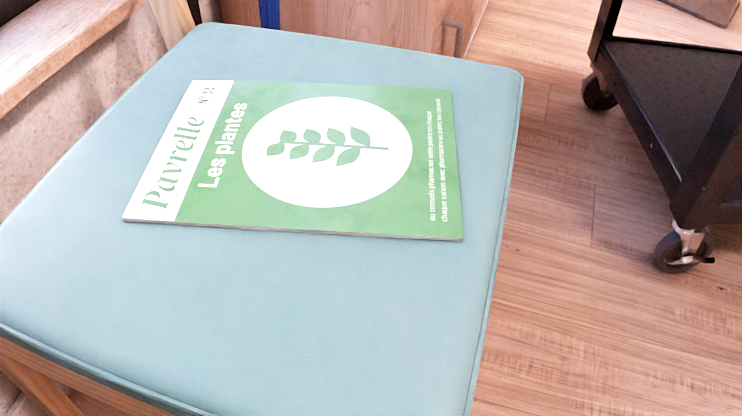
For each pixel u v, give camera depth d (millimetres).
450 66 546
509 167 448
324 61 549
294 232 386
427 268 365
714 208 784
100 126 473
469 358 321
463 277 360
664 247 881
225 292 348
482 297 354
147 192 408
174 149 444
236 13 921
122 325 327
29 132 592
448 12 928
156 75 532
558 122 1250
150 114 485
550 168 1133
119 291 346
